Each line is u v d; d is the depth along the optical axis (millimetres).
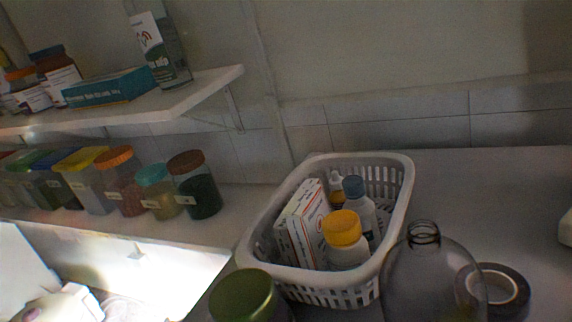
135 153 1058
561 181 469
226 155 901
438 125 637
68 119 724
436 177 549
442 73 601
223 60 773
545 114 557
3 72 902
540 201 449
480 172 531
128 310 1555
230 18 715
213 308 303
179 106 594
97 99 735
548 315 327
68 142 1183
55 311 1241
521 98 560
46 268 1710
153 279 1380
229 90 787
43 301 1305
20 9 965
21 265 1560
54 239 1666
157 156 1021
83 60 963
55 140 1211
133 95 712
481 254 404
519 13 516
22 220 1096
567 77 523
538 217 428
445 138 643
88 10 863
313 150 780
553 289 346
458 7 544
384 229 472
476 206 472
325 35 652
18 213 1153
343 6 613
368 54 637
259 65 726
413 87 631
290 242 429
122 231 876
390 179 506
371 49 630
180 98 618
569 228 370
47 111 882
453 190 512
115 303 1617
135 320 1493
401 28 592
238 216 796
